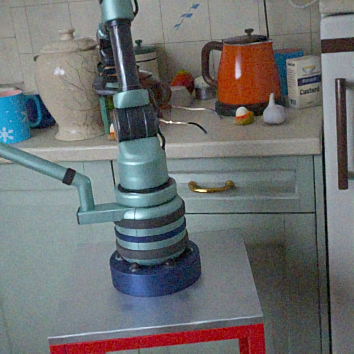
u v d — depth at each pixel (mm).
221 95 1767
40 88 1647
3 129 1708
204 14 2050
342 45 1394
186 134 1626
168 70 2137
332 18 1385
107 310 1201
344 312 1602
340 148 1408
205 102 1945
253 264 1660
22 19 2196
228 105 1754
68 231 1755
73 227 1747
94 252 1447
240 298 1192
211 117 1764
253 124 1650
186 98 1916
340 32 1387
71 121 1669
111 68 1540
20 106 1714
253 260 1656
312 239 1599
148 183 1205
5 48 2245
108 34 1458
